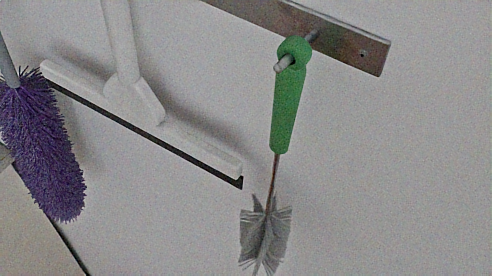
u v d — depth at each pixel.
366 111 0.382
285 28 0.359
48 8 0.529
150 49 0.481
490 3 0.271
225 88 0.460
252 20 0.371
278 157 0.407
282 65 0.308
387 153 0.404
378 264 0.544
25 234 1.171
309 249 0.609
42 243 1.247
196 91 0.491
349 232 0.528
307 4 0.338
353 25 0.330
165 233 0.873
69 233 1.308
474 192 0.383
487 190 0.374
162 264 1.033
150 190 0.759
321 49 0.355
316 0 0.332
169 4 0.417
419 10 0.297
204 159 0.485
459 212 0.409
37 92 0.570
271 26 0.365
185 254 0.898
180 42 0.447
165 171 0.676
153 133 0.504
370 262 0.550
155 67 0.499
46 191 0.698
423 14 0.297
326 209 0.519
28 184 0.695
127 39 0.422
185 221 0.775
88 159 0.809
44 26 0.563
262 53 0.398
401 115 0.365
